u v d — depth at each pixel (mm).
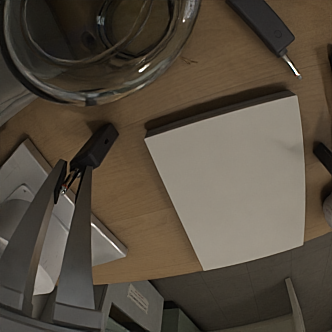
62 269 114
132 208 287
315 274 1555
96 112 224
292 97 182
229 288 1649
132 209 287
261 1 142
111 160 253
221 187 237
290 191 234
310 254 1411
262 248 284
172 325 1570
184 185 239
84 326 93
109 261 326
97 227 292
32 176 254
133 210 288
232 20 169
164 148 219
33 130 238
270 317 1997
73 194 278
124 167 256
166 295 1750
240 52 184
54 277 251
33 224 125
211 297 1736
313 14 151
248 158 218
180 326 1584
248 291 1674
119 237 317
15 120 232
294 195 236
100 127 233
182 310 1897
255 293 1693
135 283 1322
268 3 155
